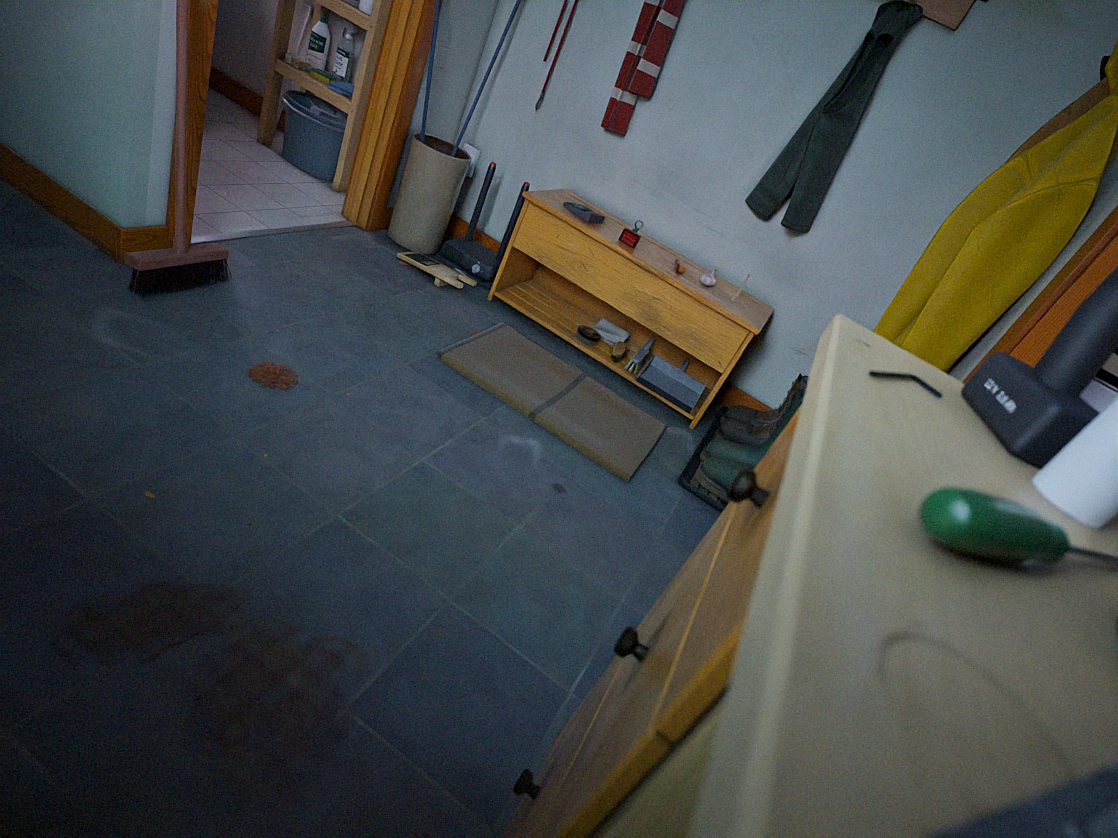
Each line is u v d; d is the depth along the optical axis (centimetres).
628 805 44.0
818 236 233.7
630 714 51.5
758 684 18.8
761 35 220.2
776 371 256.3
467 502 154.6
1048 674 24.6
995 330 162.6
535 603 137.7
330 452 148.9
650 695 48.4
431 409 179.4
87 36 153.0
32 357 134.7
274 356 169.2
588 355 253.2
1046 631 27.4
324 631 112.3
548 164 266.8
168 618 102.8
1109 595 33.6
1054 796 18.8
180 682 96.0
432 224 258.0
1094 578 34.7
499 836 97.2
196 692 95.9
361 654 111.6
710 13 224.3
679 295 223.0
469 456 169.4
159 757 87.4
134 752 86.7
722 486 203.4
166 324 161.4
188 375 149.9
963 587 27.4
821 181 217.9
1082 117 151.7
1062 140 154.0
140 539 111.8
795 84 220.8
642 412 228.0
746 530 53.0
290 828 87.1
